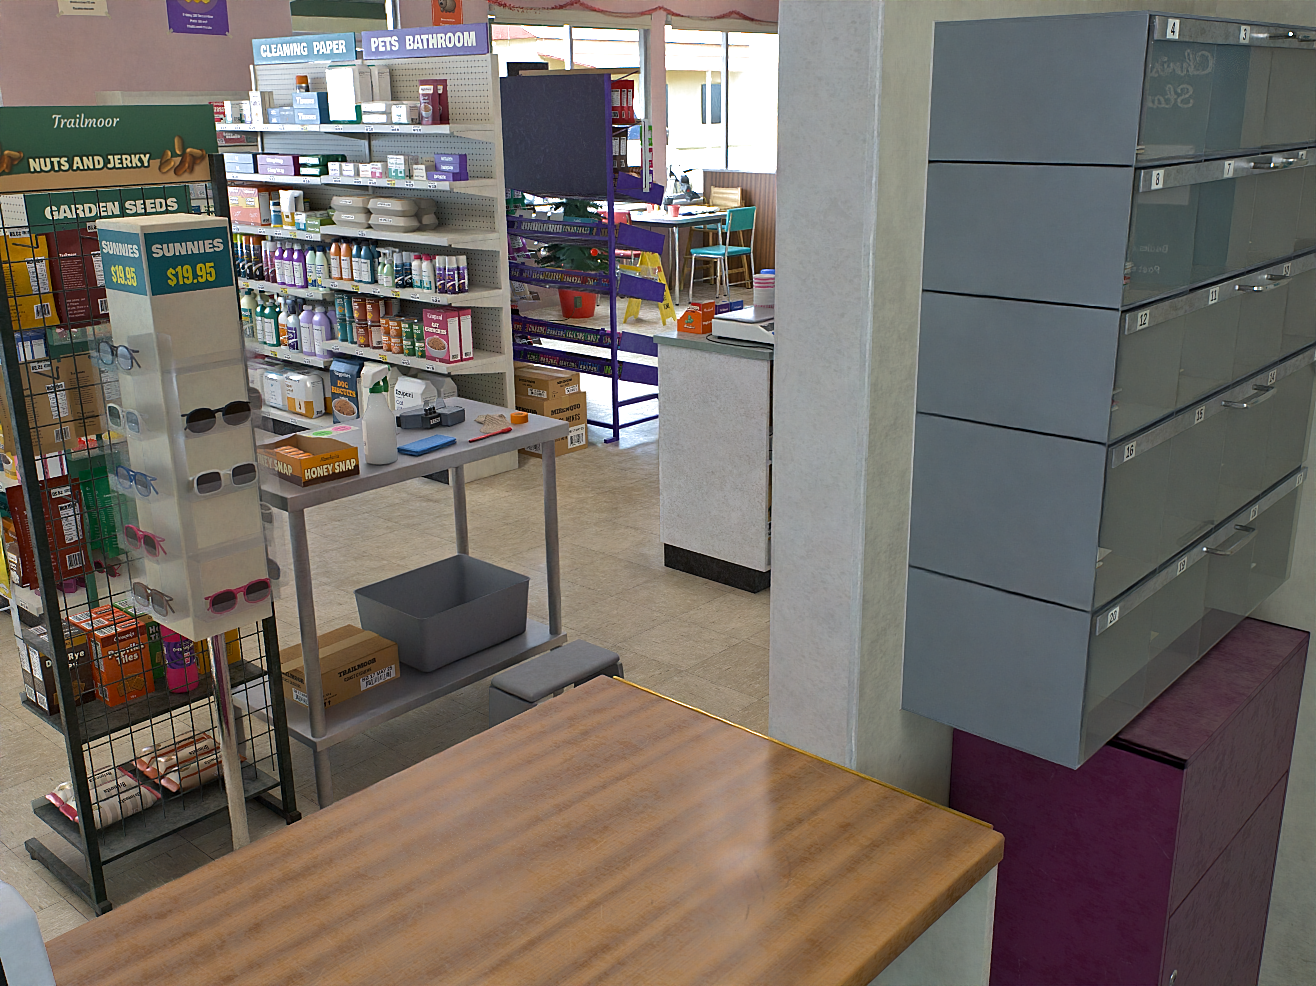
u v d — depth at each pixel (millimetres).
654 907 1297
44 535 2525
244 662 3050
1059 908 1713
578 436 6400
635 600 4490
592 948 1235
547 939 1250
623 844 1407
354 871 1364
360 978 1198
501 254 5793
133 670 2857
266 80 6748
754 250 11675
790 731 1615
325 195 6627
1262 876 1977
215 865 1379
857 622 1519
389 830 1440
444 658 3464
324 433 3406
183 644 2863
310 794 3259
